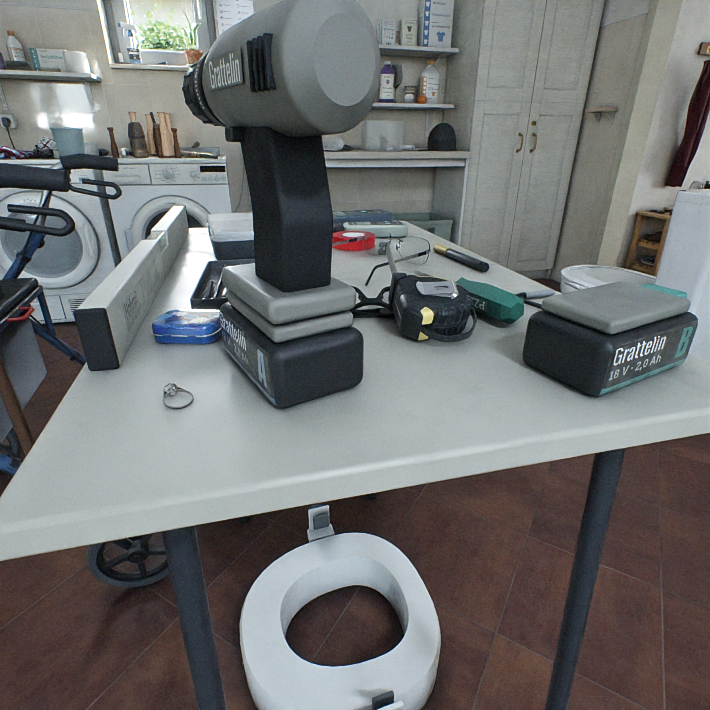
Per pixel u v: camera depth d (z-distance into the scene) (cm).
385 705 71.7
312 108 21.4
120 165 226.1
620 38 262.5
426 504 129.9
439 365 36.6
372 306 49.5
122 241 240.6
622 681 87.9
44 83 255.0
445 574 109.0
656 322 32.9
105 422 29.0
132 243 239.5
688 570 110.6
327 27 20.0
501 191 301.7
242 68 23.7
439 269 63.8
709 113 328.0
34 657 91.4
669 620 99.1
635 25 252.4
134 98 268.0
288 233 27.0
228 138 28.3
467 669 89.6
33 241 119.2
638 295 34.8
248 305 32.3
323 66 20.5
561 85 283.3
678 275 144.4
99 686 86.6
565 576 108.8
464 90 283.9
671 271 146.4
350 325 31.5
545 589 105.6
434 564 111.6
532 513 127.0
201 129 282.8
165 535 30.9
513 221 313.4
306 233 27.6
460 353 38.7
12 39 238.5
